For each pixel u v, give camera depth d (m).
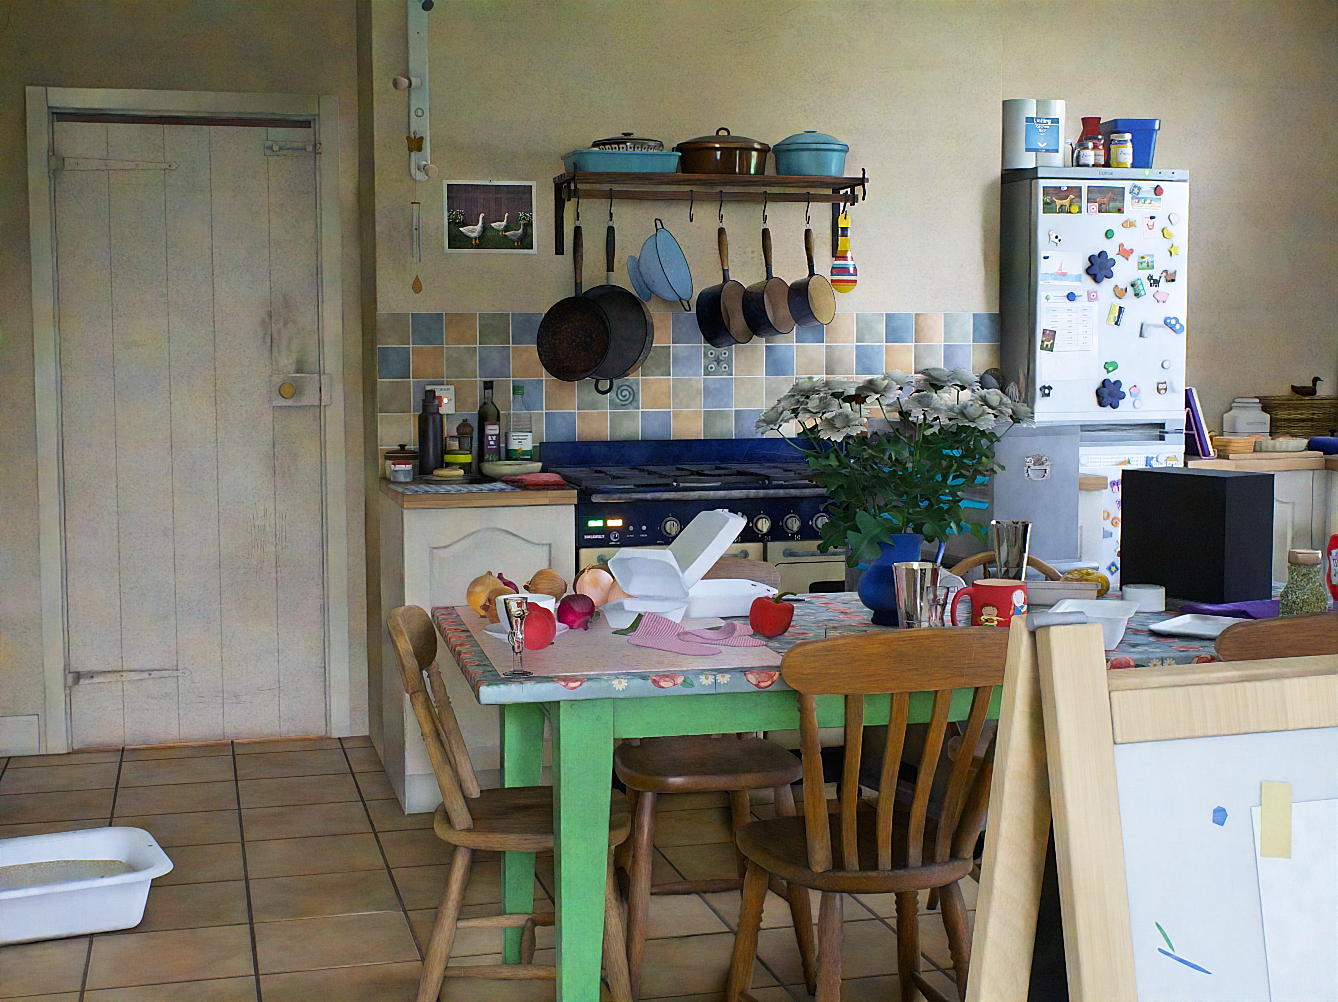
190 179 5.732
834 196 5.602
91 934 3.996
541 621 3.151
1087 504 5.395
